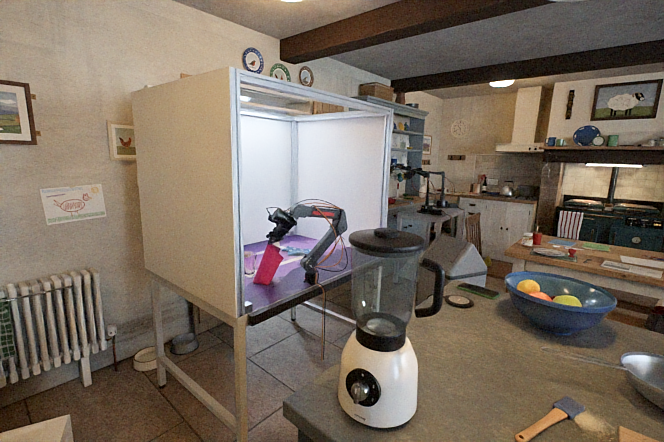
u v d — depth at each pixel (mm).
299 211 1618
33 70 1750
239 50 2634
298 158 2649
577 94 4101
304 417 660
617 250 2630
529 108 4556
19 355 1775
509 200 4557
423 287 2571
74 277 1886
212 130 1270
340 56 3355
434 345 924
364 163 2253
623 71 3639
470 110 5332
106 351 2198
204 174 1347
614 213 3798
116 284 2198
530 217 4443
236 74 1182
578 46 2890
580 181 4495
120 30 2016
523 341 956
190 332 2644
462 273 2340
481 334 988
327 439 619
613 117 3889
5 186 1732
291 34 2774
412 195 4935
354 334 691
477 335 982
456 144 5547
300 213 1603
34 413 1803
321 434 629
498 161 5141
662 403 669
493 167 5200
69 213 1951
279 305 1471
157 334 1946
